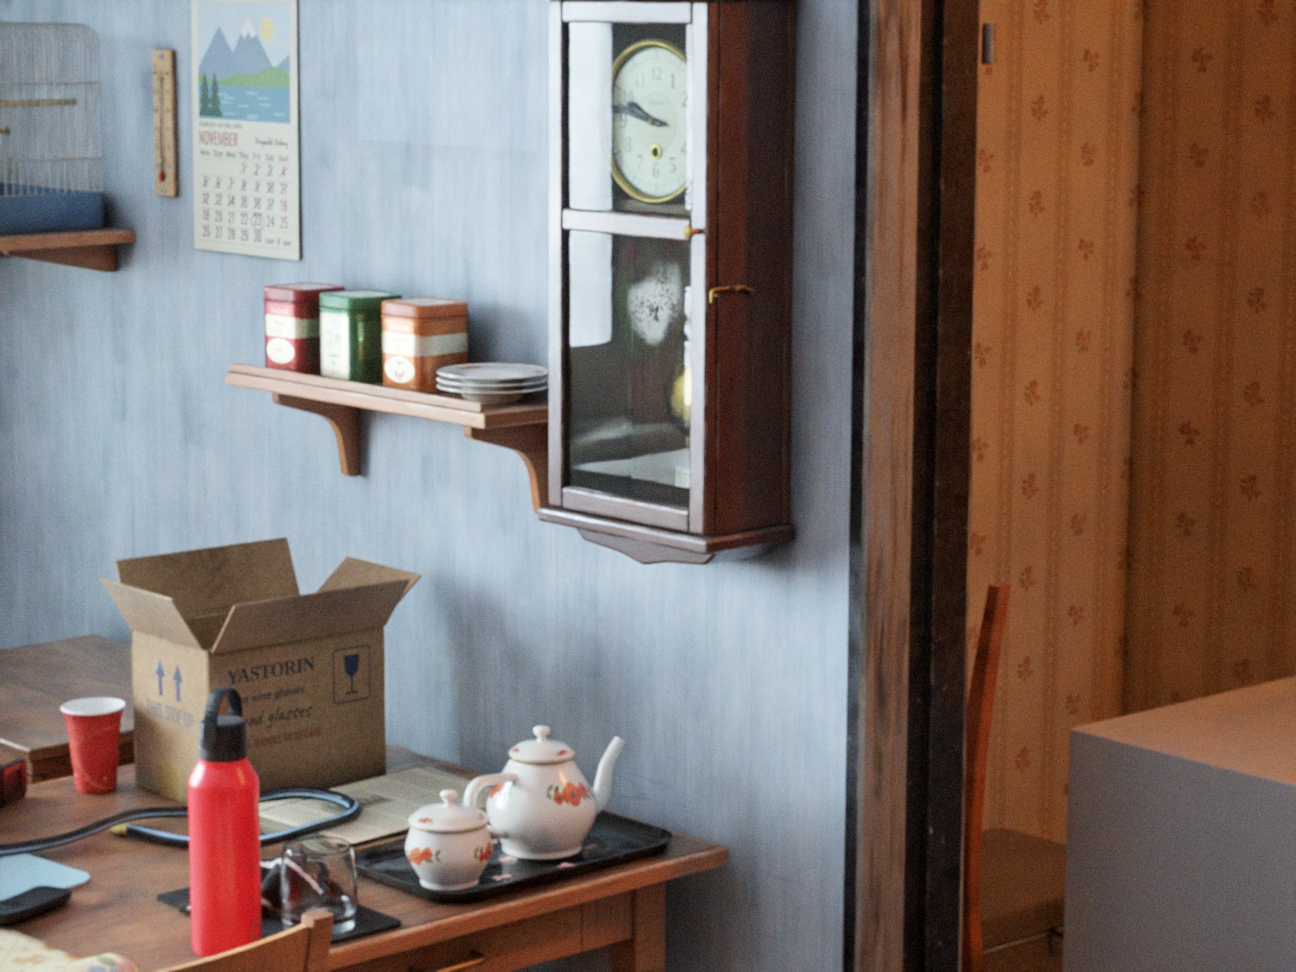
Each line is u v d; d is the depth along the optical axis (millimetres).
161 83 4319
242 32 4170
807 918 3538
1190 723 3750
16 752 3914
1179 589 5258
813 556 3466
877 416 3390
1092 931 3727
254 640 3701
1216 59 5079
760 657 3549
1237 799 3531
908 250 3388
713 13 3305
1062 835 5311
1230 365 5126
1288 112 4984
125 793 3800
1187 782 3586
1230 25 5050
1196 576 5228
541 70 3723
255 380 3958
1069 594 5240
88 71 4474
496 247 3824
